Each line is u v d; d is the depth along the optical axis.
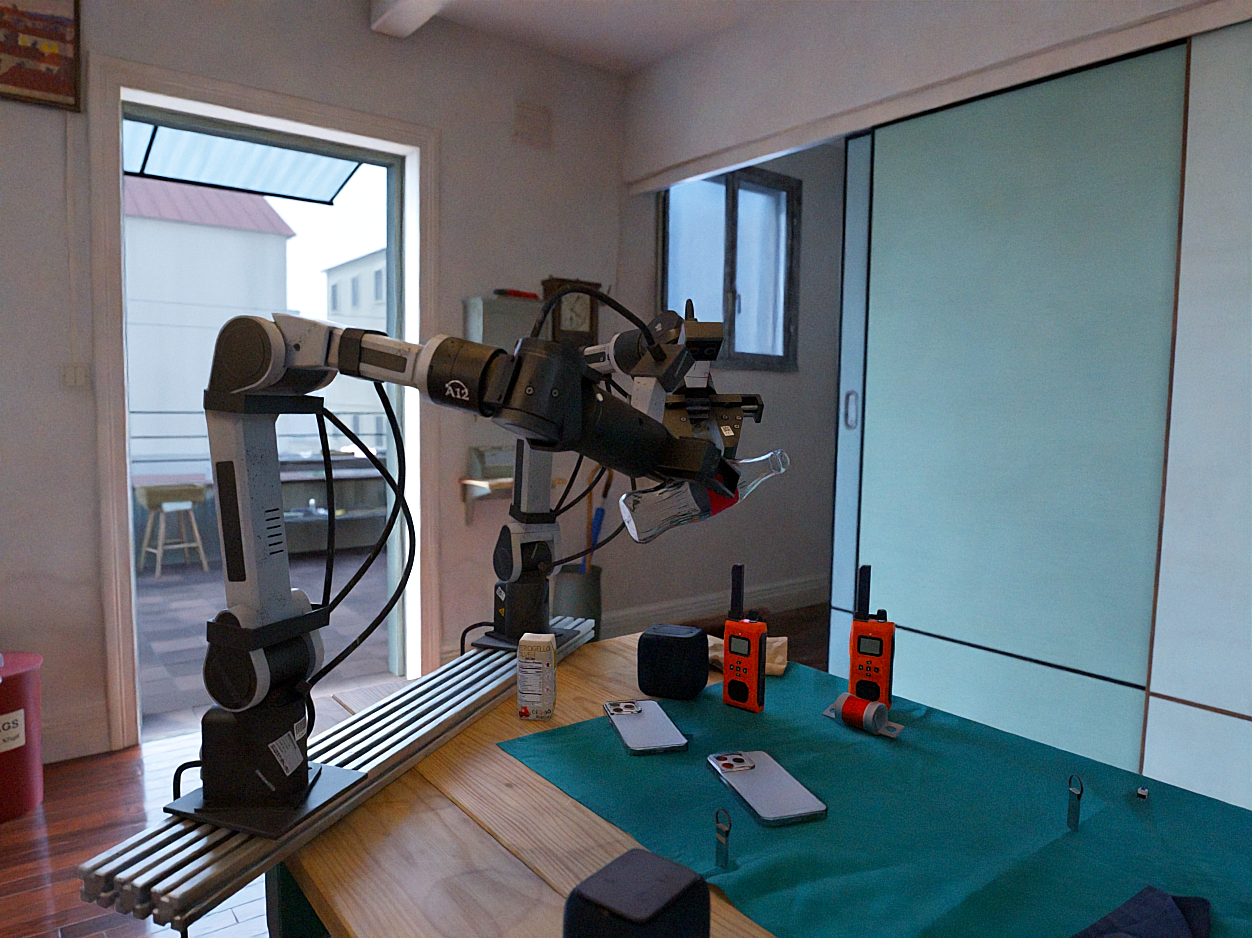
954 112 2.574
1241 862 0.725
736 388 4.320
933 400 2.677
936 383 2.666
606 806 0.825
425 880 0.690
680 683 1.109
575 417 0.652
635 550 3.978
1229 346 1.995
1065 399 2.345
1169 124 2.102
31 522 2.478
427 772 0.894
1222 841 0.762
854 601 2.951
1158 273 2.141
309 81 2.882
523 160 3.437
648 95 3.590
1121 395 2.226
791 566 4.705
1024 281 2.425
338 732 0.929
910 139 2.701
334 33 2.921
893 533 2.816
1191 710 2.089
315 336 0.685
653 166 3.583
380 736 0.913
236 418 0.716
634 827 0.782
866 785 0.878
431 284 3.208
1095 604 2.301
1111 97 2.210
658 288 3.881
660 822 0.791
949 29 2.472
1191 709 2.089
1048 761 0.941
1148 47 2.128
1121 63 2.185
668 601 4.137
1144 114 2.147
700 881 0.551
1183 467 2.086
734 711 1.086
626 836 0.769
